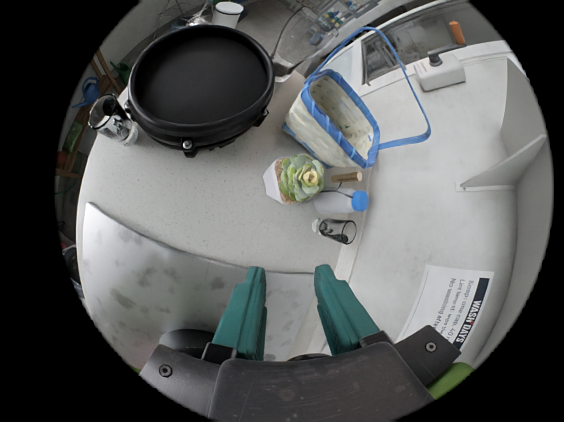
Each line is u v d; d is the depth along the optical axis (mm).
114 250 77
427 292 168
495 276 71
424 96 282
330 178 349
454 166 201
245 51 169
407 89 335
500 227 93
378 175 363
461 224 165
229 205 212
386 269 260
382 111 406
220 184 204
